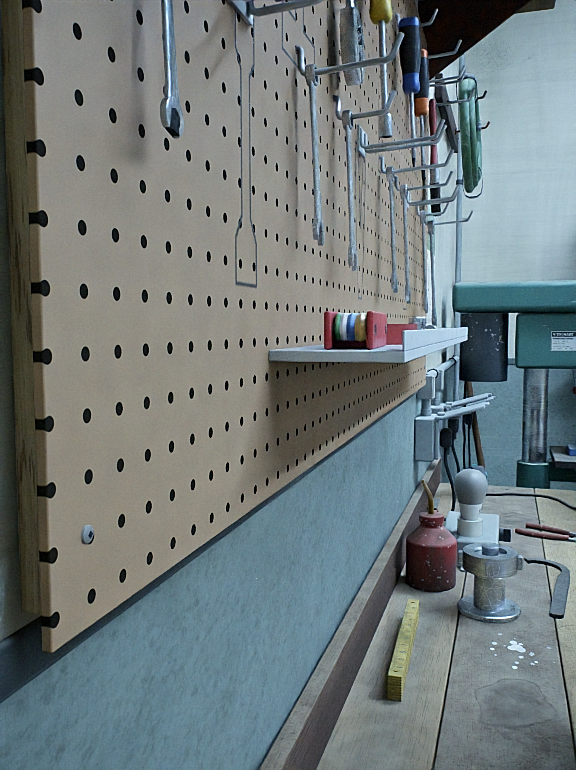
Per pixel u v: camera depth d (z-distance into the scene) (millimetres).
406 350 491
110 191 306
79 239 284
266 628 598
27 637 290
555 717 774
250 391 478
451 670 880
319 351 501
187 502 387
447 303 2298
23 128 270
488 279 2668
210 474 416
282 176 535
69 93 276
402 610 1065
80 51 282
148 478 344
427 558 1134
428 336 623
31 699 300
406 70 1016
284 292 546
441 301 2091
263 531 585
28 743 298
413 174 1250
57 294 271
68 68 275
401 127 1103
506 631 991
